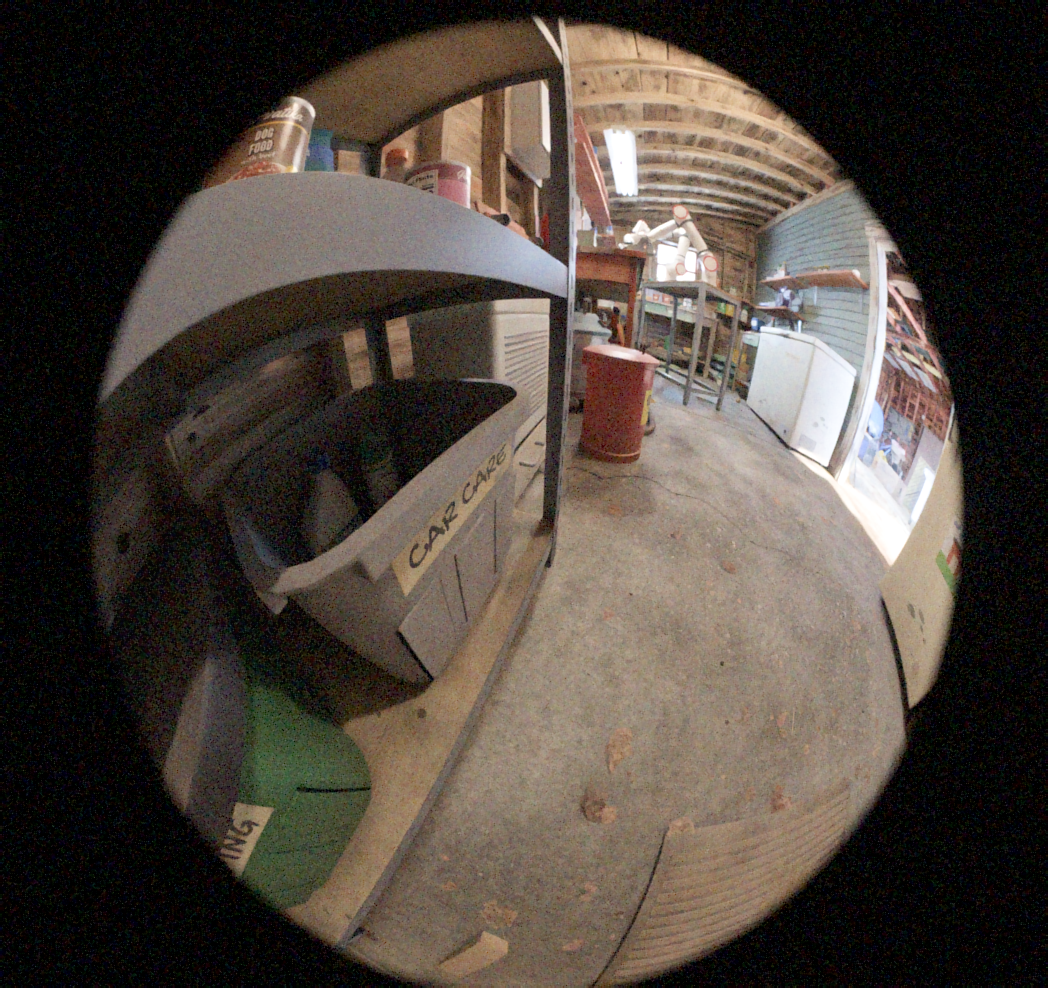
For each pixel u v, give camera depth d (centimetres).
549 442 45.0
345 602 13.6
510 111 31.0
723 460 99.5
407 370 69.0
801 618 38.1
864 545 48.6
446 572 24.3
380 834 12.7
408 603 19.1
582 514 71.3
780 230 87.1
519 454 65.0
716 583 51.5
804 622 36.9
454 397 38.4
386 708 26.0
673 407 153.1
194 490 18.4
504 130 37.8
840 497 81.0
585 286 153.1
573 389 121.2
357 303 27.0
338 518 32.5
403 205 5.4
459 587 28.3
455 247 9.1
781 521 66.9
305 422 32.3
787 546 57.4
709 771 22.4
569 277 26.0
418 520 15.6
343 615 14.3
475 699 28.6
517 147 46.1
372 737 22.6
